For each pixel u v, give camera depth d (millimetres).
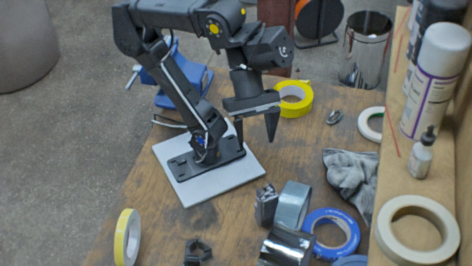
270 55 885
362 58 2450
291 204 1062
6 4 2374
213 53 2840
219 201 1202
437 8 809
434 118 837
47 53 2710
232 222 1163
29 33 2541
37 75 2700
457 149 849
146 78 1417
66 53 2889
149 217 1180
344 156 1212
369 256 741
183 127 1343
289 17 2272
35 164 2353
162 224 1166
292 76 2671
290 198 1067
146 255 1115
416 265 711
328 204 1185
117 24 1040
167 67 1086
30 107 2606
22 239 2089
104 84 2702
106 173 2302
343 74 2593
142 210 1193
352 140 1313
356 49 2431
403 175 835
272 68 912
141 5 996
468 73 868
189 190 1212
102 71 2773
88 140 2440
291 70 2652
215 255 1108
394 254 720
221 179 1230
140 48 1070
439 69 764
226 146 1286
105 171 2310
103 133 2467
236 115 973
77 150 2400
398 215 780
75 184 2267
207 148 1152
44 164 2351
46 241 2079
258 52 898
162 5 970
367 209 1162
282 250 972
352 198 1170
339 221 1134
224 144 1291
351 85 2570
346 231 1127
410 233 763
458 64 758
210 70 1494
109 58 2845
